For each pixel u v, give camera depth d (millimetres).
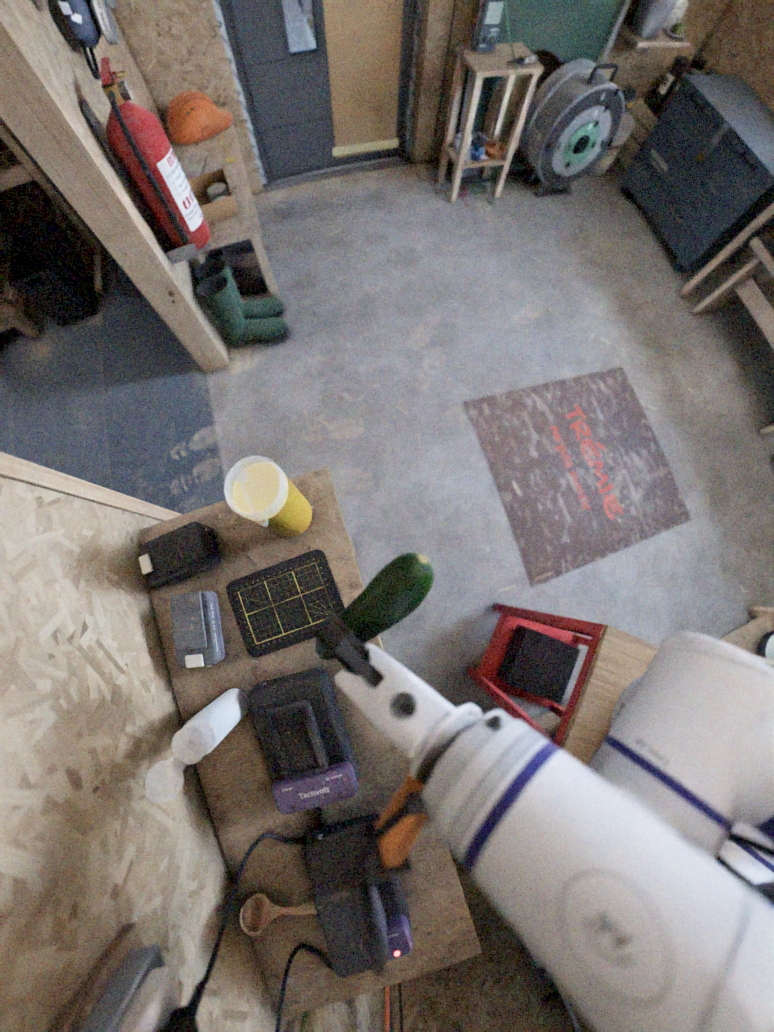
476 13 1149
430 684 1304
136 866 317
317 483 566
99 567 434
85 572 405
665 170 1571
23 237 1368
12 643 280
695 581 1395
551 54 1415
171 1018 217
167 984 234
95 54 744
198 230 966
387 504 1431
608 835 135
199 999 238
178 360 1544
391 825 187
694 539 1432
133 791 356
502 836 151
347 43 1272
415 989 790
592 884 122
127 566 497
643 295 1694
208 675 506
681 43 1305
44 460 1439
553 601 1371
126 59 987
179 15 1006
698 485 1483
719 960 93
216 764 480
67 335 1572
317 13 1153
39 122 541
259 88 1347
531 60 1184
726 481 1492
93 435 1466
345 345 1567
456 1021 694
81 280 1509
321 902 337
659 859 123
